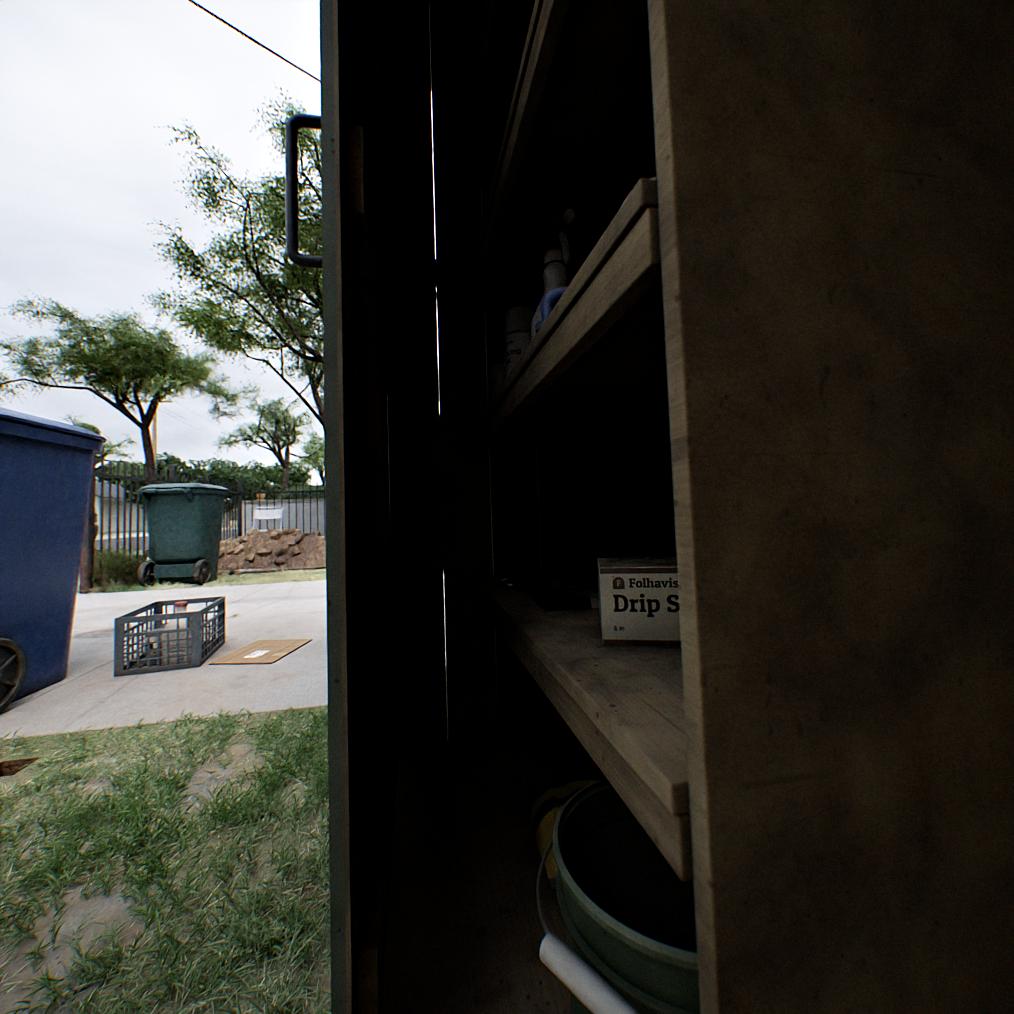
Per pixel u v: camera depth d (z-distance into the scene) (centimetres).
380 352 81.5
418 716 112.5
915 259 29.6
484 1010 51.7
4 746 129.7
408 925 62.8
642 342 51.8
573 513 122.9
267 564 602.7
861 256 28.9
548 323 47.8
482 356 120.9
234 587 424.5
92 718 144.9
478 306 119.9
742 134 27.7
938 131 30.6
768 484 26.7
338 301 40.5
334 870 37.7
